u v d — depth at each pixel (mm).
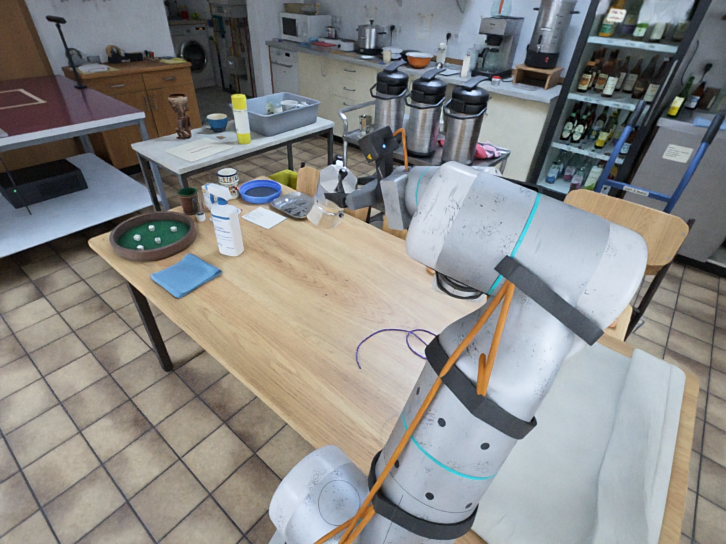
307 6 4123
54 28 2920
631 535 668
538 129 2955
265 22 4210
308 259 1354
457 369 319
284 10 4325
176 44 5489
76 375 1792
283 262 1333
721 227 2471
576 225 299
